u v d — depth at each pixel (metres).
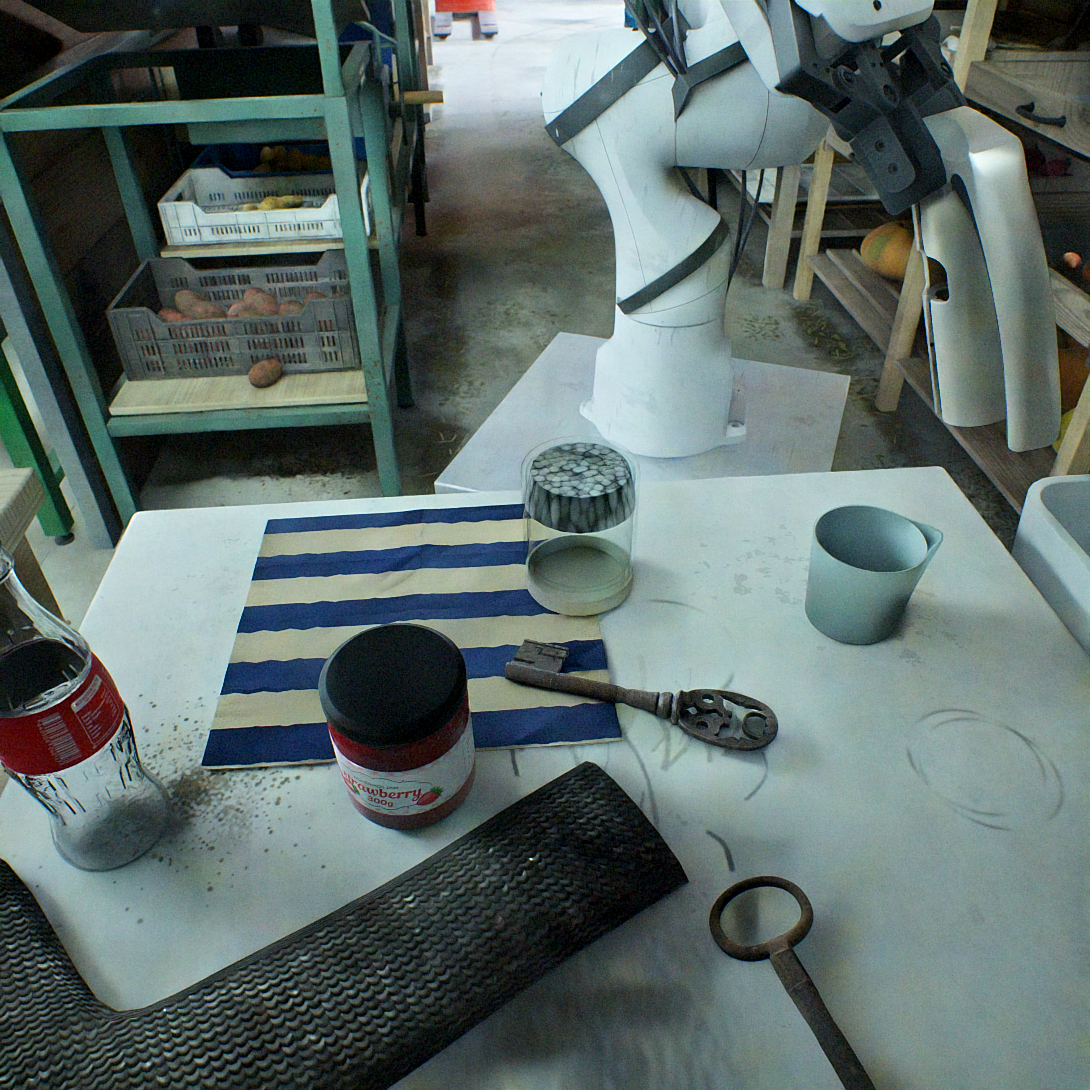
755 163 0.766
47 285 1.620
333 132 1.503
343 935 0.364
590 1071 0.337
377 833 0.421
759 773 0.446
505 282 3.147
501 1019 0.353
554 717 0.474
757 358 2.660
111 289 2.033
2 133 1.458
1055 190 2.132
